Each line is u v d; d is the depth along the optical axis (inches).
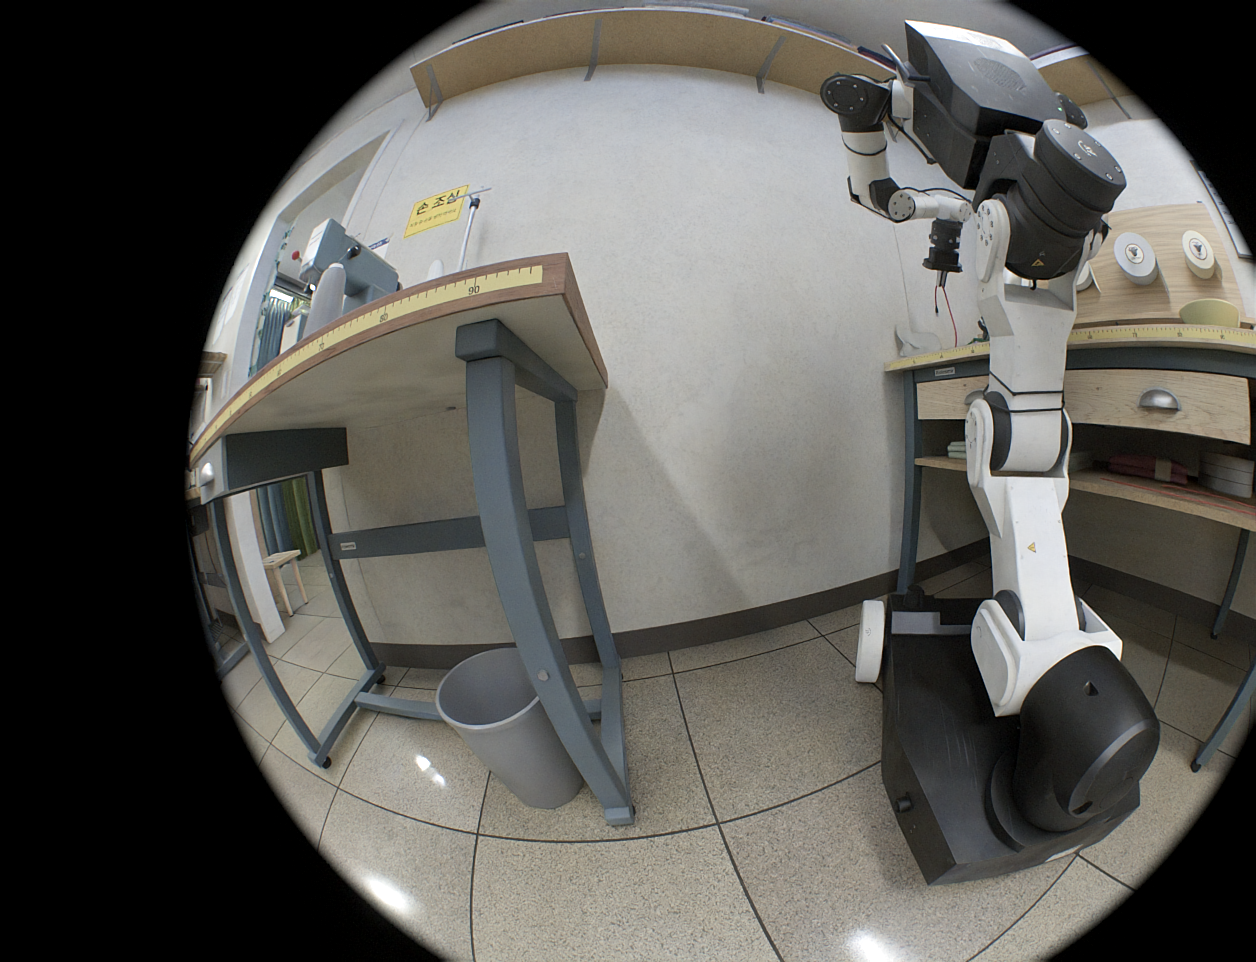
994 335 17.22
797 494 36.61
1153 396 10.35
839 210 32.57
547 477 27.93
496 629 27.81
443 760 14.16
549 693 11.66
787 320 32.99
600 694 26.92
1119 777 3.30
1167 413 9.74
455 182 16.87
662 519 32.21
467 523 22.61
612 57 15.68
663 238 27.27
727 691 28.05
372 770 8.56
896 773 13.79
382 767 9.64
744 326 31.65
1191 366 6.78
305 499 47.47
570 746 12.29
